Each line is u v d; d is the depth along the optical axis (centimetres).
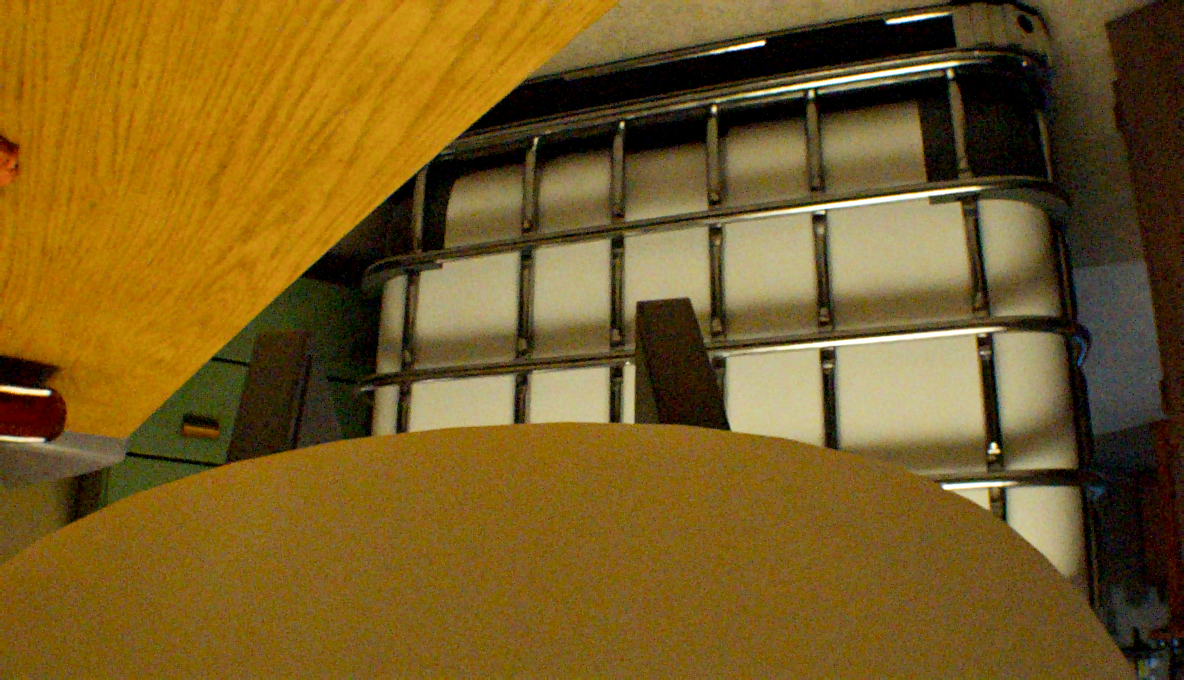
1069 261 133.2
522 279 150.9
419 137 31.6
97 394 72.1
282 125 30.6
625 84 162.9
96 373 65.1
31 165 32.9
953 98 131.6
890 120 138.0
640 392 7.3
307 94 28.7
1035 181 125.1
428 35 25.7
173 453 201.2
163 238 40.2
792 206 135.7
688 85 162.7
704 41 149.4
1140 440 490.0
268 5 24.1
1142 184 129.2
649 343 6.7
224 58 26.6
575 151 167.7
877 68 136.0
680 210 147.2
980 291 123.3
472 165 173.4
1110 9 133.6
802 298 135.2
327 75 27.7
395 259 160.6
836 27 142.4
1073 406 128.5
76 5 23.6
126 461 194.7
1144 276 245.4
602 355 141.0
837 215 136.3
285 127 30.8
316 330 227.9
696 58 151.0
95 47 25.7
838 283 133.7
